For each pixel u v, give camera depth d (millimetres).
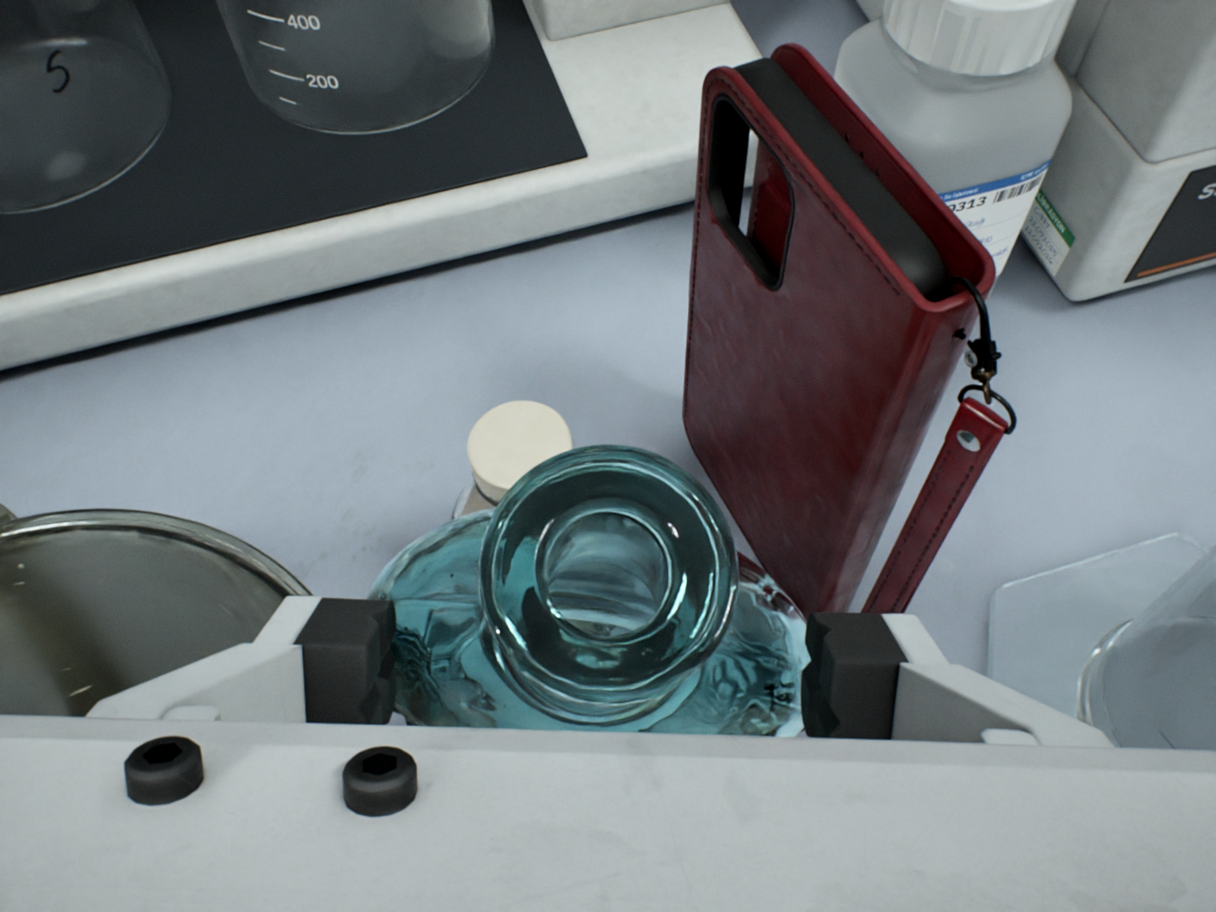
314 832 80
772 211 272
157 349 408
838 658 129
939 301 194
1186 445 367
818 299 232
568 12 427
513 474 252
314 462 377
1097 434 371
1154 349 390
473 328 408
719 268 281
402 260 404
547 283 419
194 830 80
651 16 440
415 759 89
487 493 259
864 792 87
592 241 430
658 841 80
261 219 385
